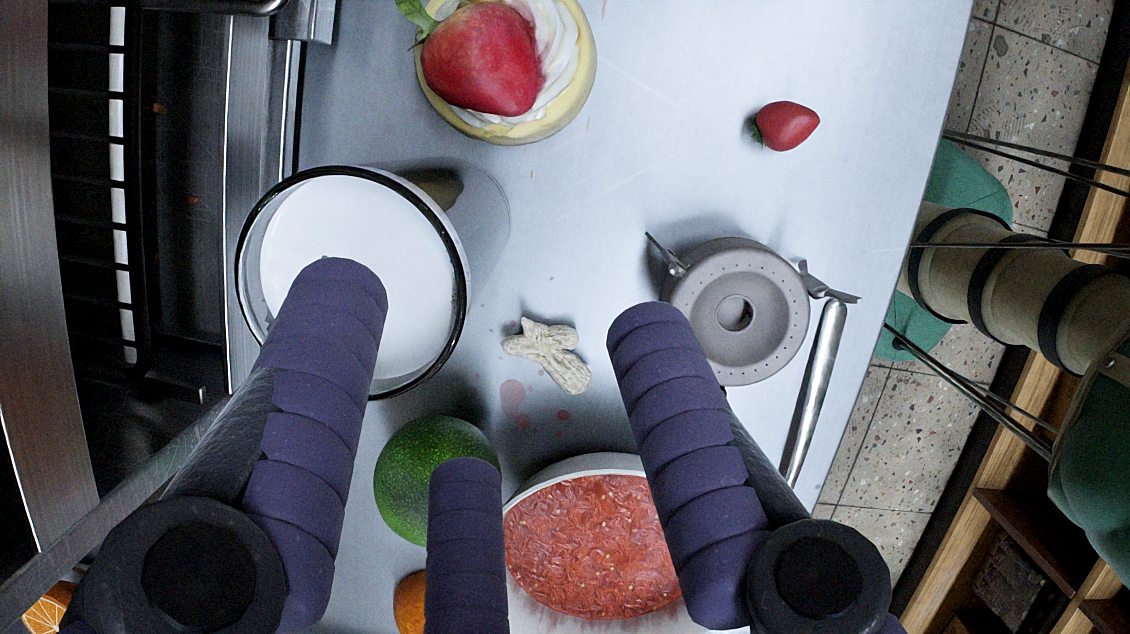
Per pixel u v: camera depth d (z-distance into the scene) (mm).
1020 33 1041
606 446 322
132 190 181
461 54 193
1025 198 1156
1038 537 1079
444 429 260
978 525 1301
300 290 69
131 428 191
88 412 193
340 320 66
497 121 218
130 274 190
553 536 307
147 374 215
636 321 86
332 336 64
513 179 274
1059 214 1161
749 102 262
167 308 260
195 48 221
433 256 170
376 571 354
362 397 63
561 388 310
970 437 1355
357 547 348
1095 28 1029
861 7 247
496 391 311
